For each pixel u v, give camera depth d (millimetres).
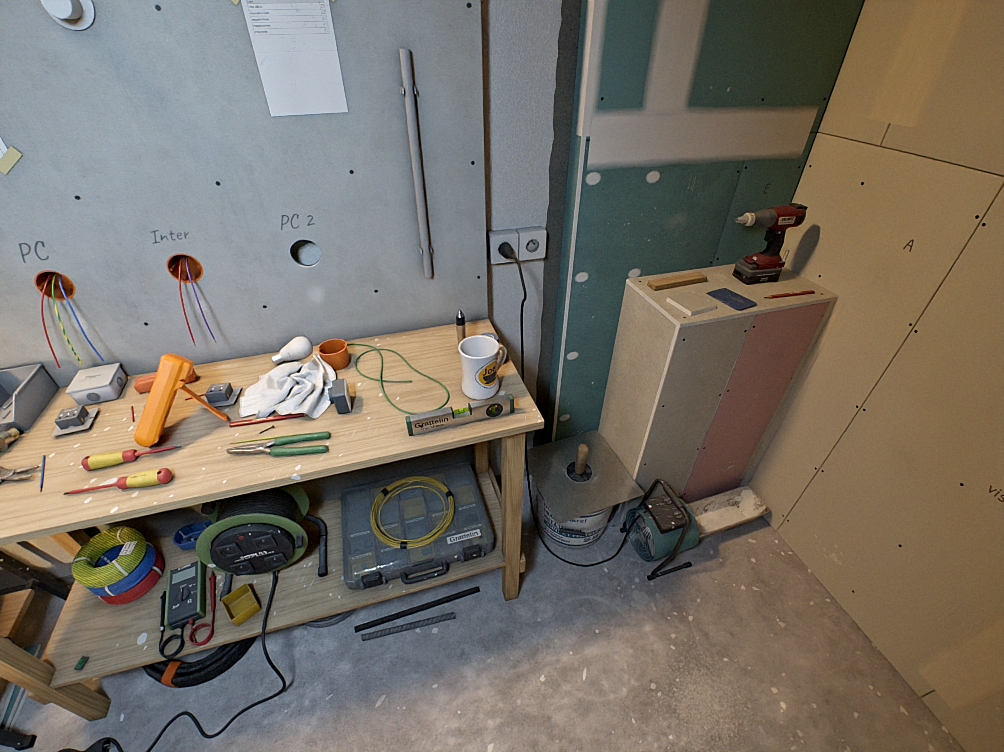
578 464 1507
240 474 822
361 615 1440
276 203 940
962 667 1105
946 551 1107
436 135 956
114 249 895
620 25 933
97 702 1174
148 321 1002
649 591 1508
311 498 1505
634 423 1469
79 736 1156
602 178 1134
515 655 1349
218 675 1284
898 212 1080
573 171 1128
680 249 1346
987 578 1025
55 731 1162
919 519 1161
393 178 982
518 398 998
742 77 1080
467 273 1178
